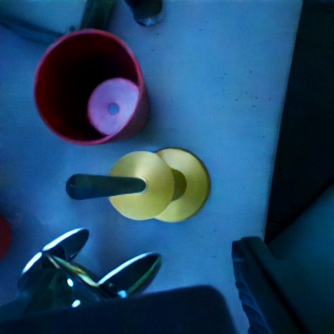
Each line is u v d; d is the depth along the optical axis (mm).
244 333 392
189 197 394
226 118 408
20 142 446
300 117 1187
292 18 403
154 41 426
